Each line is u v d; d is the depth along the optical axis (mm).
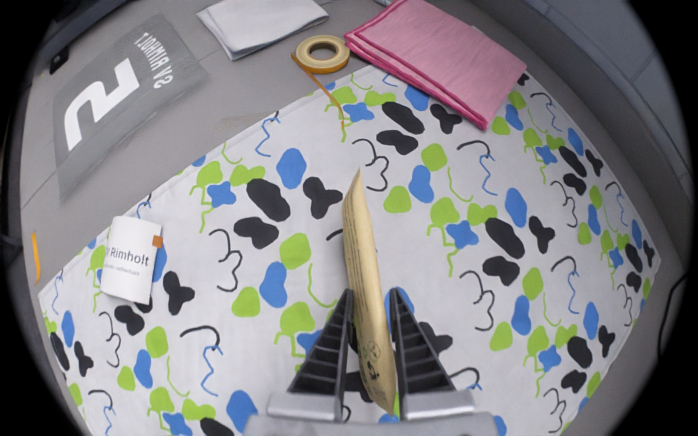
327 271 242
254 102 300
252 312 228
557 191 275
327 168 274
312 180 269
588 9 245
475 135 293
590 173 287
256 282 237
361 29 326
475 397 206
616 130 298
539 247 253
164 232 247
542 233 258
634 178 292
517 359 217
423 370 131
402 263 246
